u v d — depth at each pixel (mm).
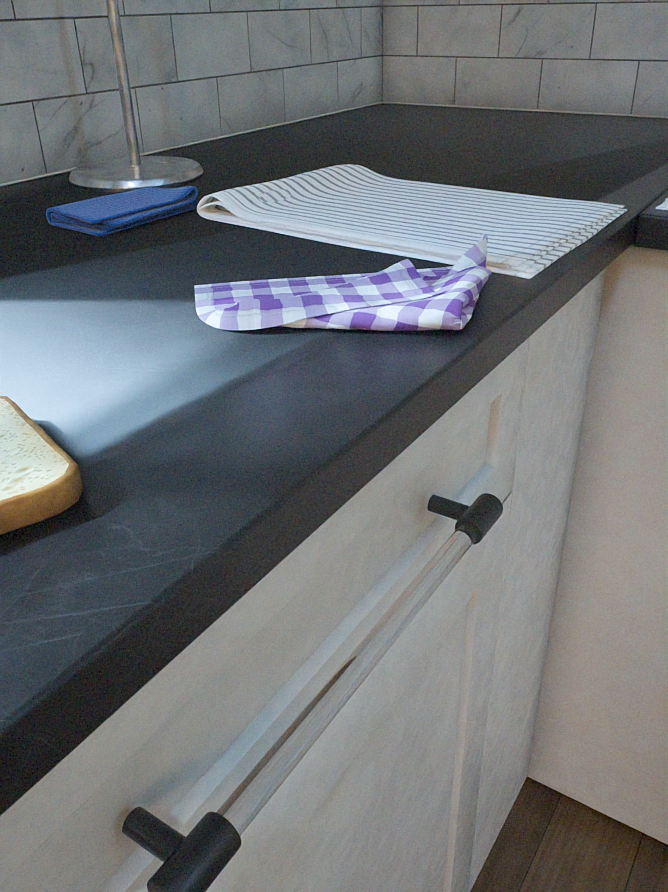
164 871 285
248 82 1123
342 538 407
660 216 676
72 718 232
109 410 372
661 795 998
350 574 444
